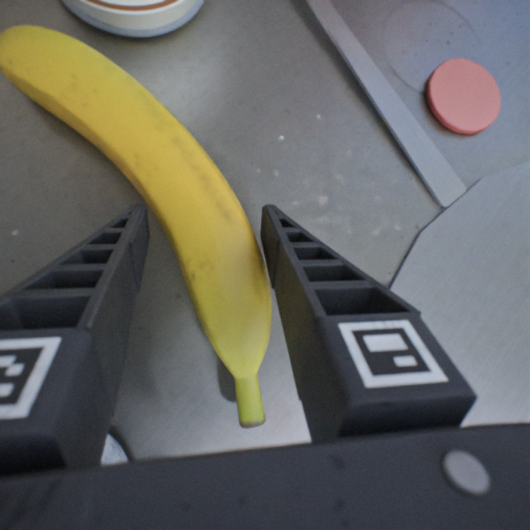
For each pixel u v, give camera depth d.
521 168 0.188
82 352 0.068
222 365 0.150
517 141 0.194
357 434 0.067
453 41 0.197
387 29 0.191
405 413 0.066
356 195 0.173
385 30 0.190
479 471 0.050
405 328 0.078
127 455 0.139
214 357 0.150
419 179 0.180
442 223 0.175
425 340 0.075
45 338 0.068
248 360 0.131
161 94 0.164
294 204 0.167
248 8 0.178
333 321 0.078
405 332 0.076
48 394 0.058
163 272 0.152
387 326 0.078
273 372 0.153
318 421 0.078
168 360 0.147
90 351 0.071
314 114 0.176
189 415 0.145
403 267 0.168
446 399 0.065
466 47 0.198
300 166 0.170
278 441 0.149
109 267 0.092
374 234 0.171
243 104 0.170
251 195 0.164
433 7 0.198
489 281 0.175
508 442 0.056
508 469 0.052
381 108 0.177
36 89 0.132
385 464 0.051
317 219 0.167
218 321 0.127
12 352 0.064
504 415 0.165
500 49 0.201
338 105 0.179
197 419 0.145
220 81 0.170
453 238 0.175
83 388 0.067
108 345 0.084
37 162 0.150
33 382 0.060
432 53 0.193
